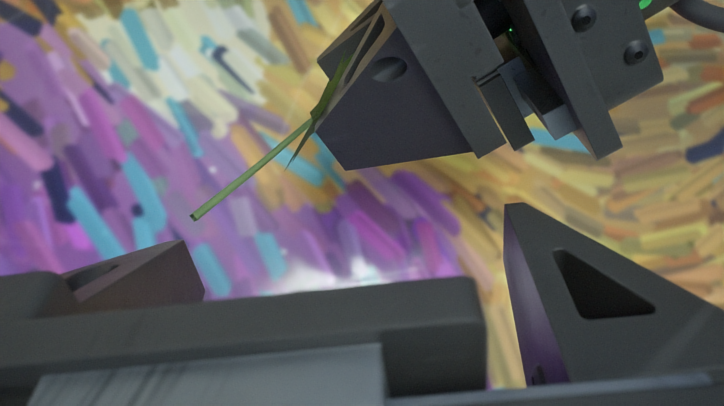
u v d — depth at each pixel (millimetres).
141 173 285
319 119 166
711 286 311
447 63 127
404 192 301
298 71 309
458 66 127
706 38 349
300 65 310
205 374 64
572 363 84
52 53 293
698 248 316
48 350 67
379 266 290
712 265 314
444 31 123
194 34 306
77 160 282
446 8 120
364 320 64
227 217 285
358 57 152
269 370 63
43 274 78
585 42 144
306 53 312
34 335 69
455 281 66
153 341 65
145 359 65
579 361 85
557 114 152
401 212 298
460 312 63
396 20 121
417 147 152
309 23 316
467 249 298
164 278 112
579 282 105
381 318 64
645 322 89
